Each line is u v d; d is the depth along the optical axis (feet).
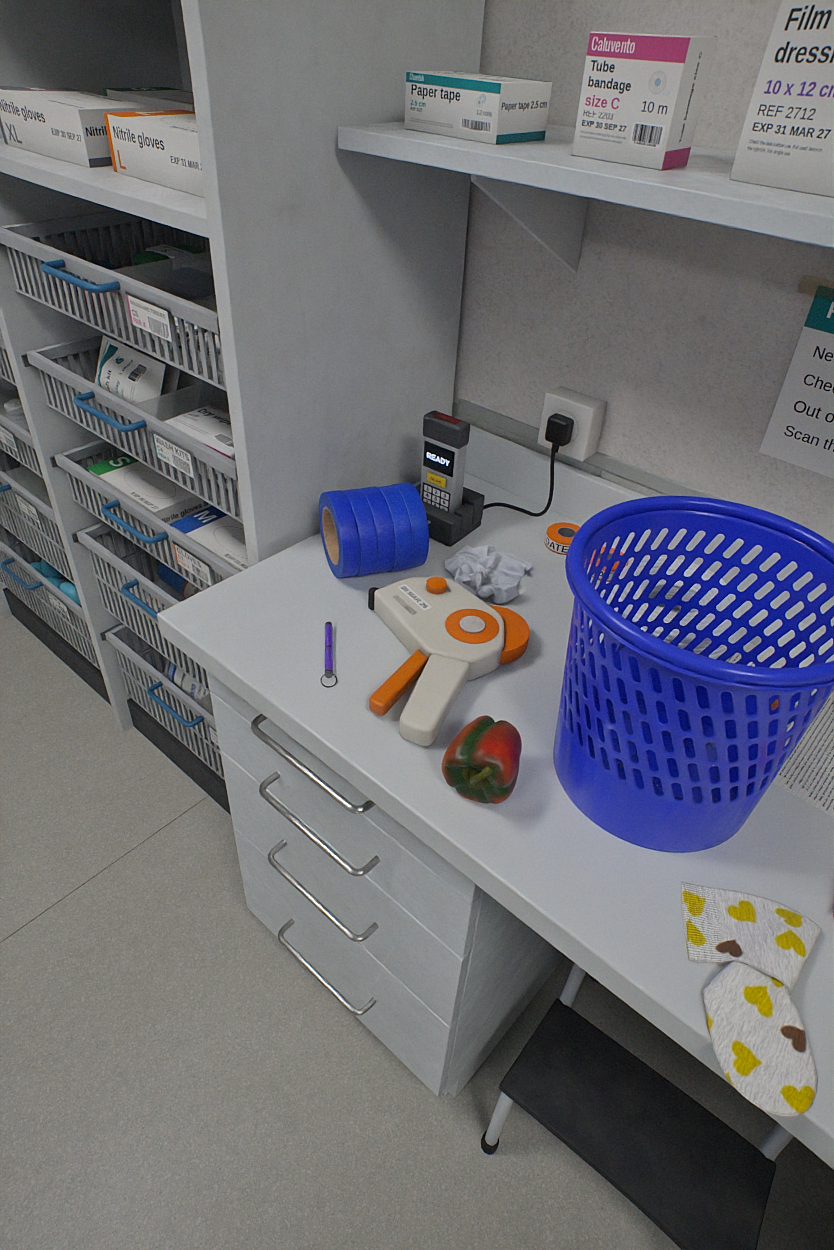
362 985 4.075
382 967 3.756
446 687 2.794
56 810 5.909
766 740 2.036
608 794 2.358
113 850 5.659
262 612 3.264
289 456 3.473
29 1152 4.180
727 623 3.058
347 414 3.638
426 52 3.032
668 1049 4.737
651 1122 3.688
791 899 2.306
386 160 3.130
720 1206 3.453
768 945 2.131
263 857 4.224
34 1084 4.425
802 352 2.962
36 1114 4.311
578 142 2.476
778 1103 1.857
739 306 3.055
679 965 2.130
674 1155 3.586
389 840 3.071
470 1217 4.030
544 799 2.556
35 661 7.193
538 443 3.858
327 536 3.524
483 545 3.757
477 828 2.453
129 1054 4.573
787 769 2.708
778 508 3.323
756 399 3.176
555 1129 3.649
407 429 4.042
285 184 2.826
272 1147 4.234
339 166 2.970
